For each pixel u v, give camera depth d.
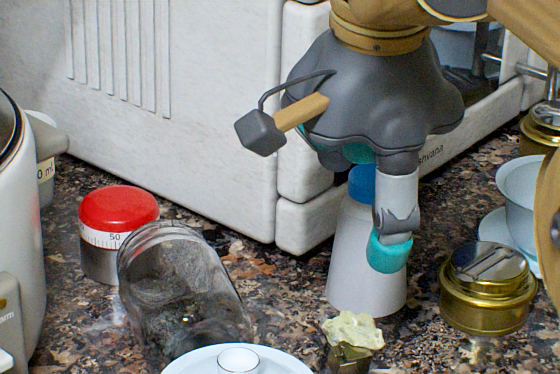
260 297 0.972
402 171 0.743
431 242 1.048
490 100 1.158
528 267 0.933
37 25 1.087
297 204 0.975
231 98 0.969
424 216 1.084
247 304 0.963
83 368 0.889
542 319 0.956
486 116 1.161
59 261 1.007
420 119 0.736
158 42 0.997
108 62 1.041
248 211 1.005
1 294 0.778
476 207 1.099
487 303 0.918
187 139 1.019
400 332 0.937
